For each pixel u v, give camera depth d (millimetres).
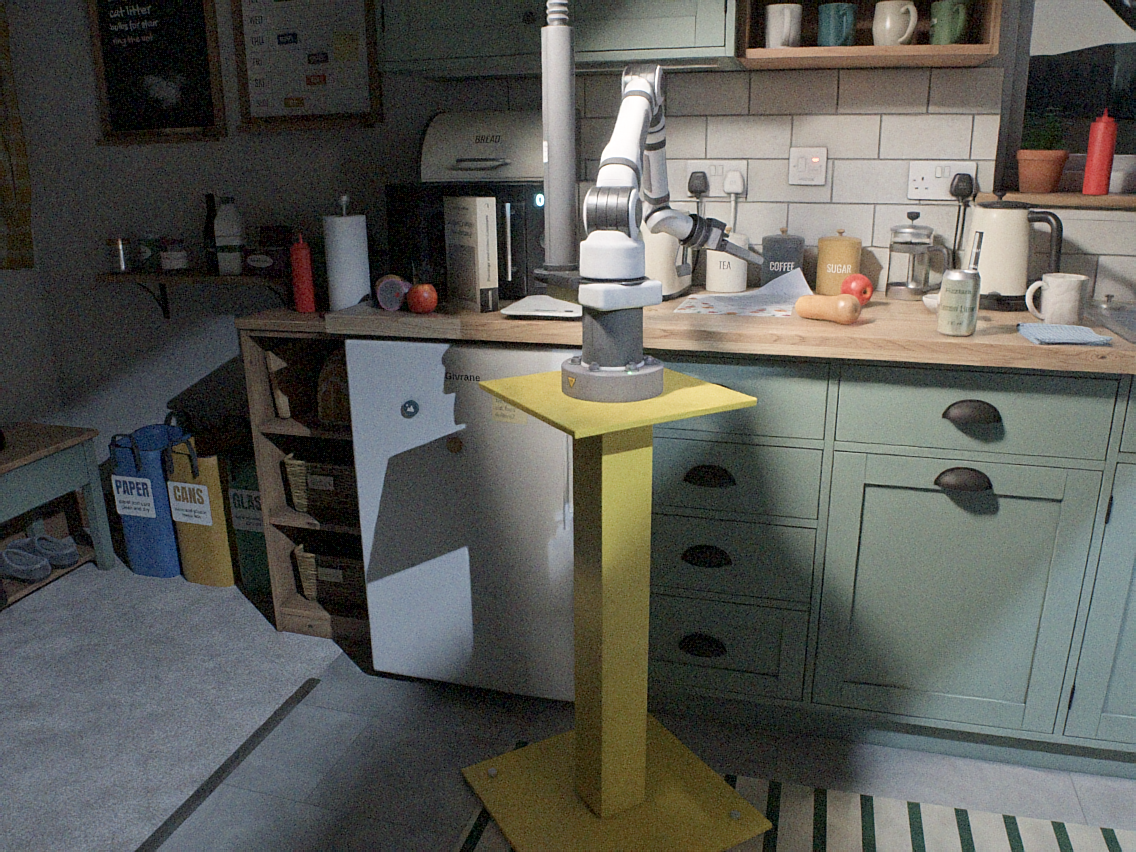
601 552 1490
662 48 1797
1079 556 1595
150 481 2579
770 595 1792
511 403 1429
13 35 2585
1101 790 1711
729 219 2153
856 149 2026
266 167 2473
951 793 1723
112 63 2507
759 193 2115
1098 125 1883
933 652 1735
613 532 1489
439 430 1869
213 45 2391
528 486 1848
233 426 2764
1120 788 1714
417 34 1922
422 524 1949
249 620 2429
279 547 2326
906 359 1546
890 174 2020
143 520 2626
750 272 2175
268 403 2233
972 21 1883
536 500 1852
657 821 1648
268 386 2228
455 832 1648
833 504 1700
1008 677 1706
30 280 2778
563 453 1756
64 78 2577
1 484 2328
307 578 2346
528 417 1802
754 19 1933
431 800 1734
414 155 2340
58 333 2862
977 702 1732
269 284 2383
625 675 1587
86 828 1645
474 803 1725
